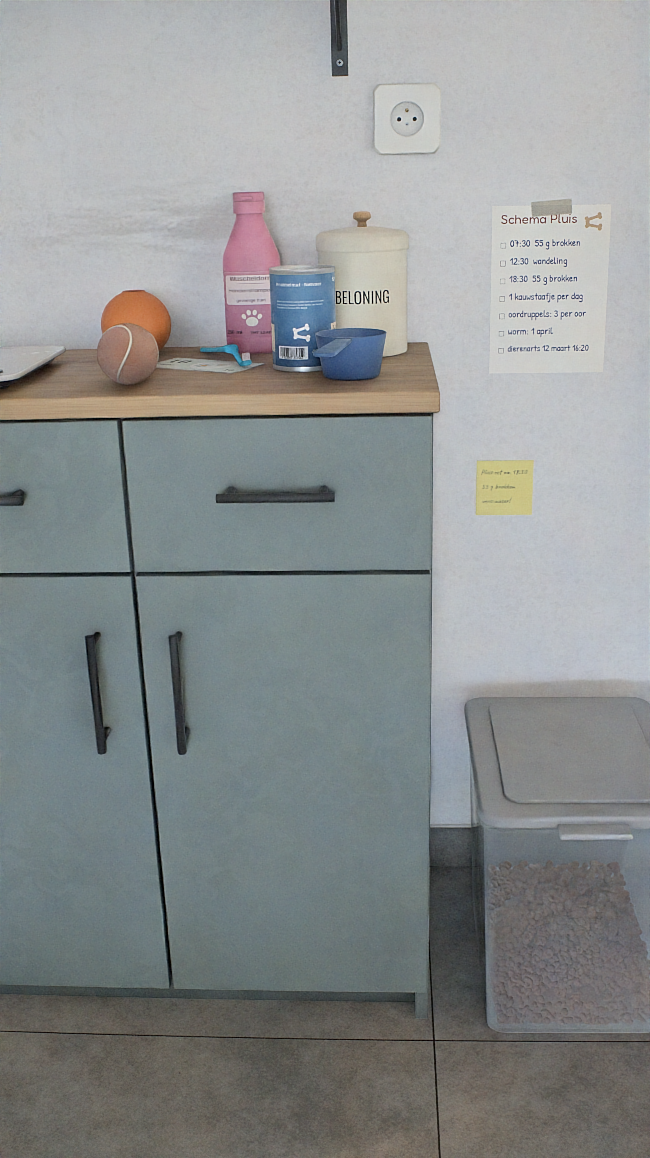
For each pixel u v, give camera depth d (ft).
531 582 5.121
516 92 4.417
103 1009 4.720
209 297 4.756
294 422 3.723
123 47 4.431
